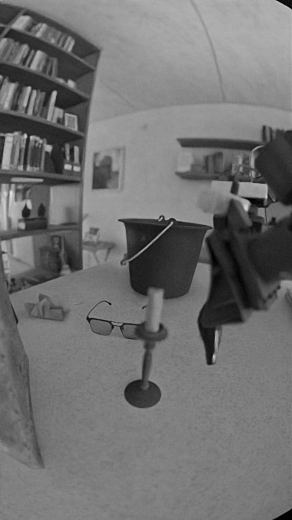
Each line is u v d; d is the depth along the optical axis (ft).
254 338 1.170
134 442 0.498
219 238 0.579
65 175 3.211
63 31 1.501
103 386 0.808
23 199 10.037
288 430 0.366
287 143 0.352
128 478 0.319
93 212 8.959
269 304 0.504
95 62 2.674
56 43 1.592
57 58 2.044
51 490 0.196
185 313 1.591
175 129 6.066
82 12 0.994
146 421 0.610
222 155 4.993
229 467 0.305
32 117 2.152
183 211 6.782
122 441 0.500
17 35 0.862
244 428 0.487
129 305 1.704
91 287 2.041
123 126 7.092
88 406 0.670
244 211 0.609
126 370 0.937
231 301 0.550
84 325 1.341
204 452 0.416
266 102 3.711
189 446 0.460
